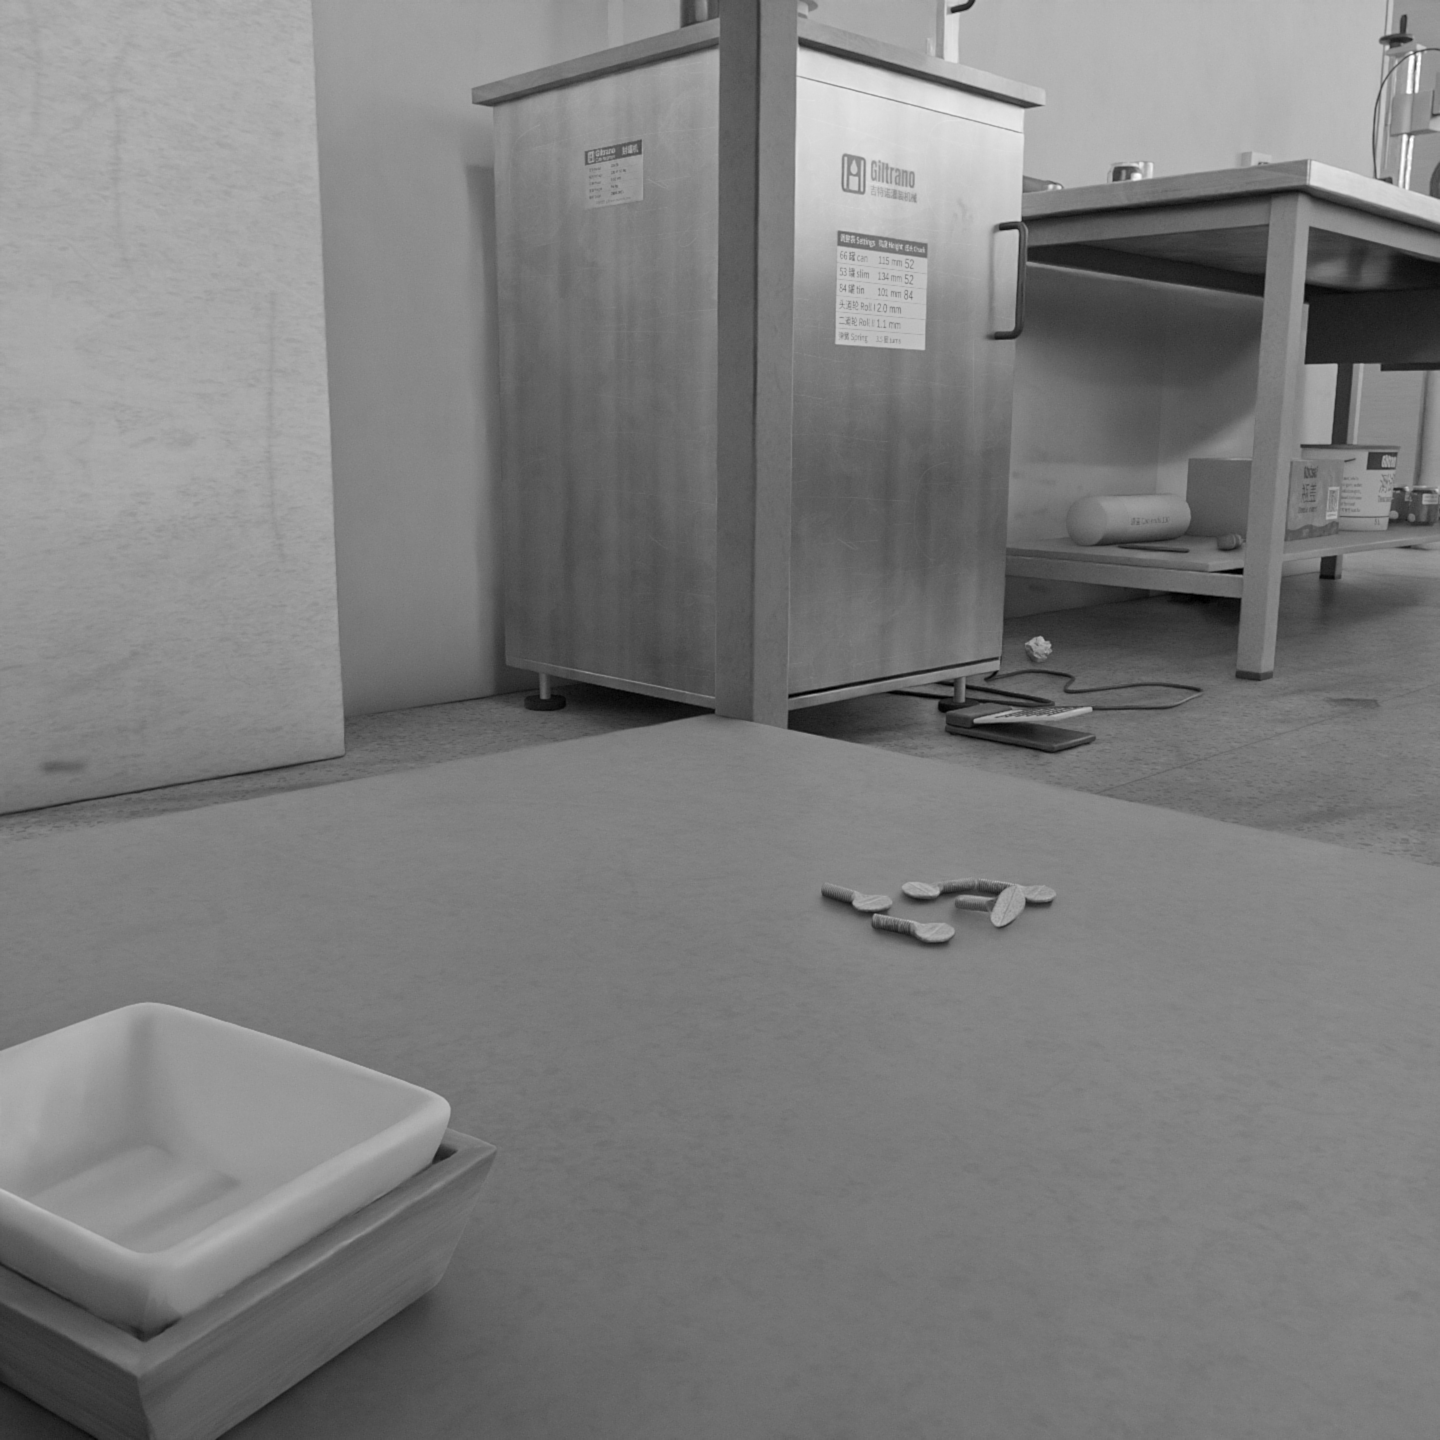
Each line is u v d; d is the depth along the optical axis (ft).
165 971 1.735
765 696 3.255
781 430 3.161
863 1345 1.036
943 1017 1.617
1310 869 2.166
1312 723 6.500
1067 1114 1.389
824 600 5.728
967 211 5.987
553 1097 1.419
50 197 4.633
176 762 5.231
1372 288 11.896
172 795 5.121
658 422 5.731
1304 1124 1.368
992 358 6.258
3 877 2.088
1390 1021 1.608
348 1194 0.978
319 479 5.459
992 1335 1.047
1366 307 10.746
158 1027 1.217
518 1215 1.205
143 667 5.092
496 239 6.328
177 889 2.041
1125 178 9.148
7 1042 1.530
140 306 4.891
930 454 6.058
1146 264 9.878
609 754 2.898
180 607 5.154
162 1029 1.214
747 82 2.979
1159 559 8.038
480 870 2.140
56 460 4.776
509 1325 1.056
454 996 1.668
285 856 2.202
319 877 2.101
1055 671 7.729
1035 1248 1.160
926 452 6.037
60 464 4.787
